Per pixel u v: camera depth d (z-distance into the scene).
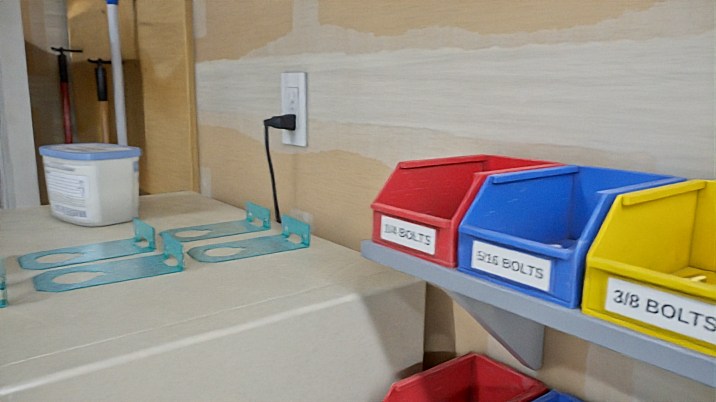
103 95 1.504
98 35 1.692
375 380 0.633
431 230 0.466
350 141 0.813
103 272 0.656
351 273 0.665
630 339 0.341
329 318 0.577
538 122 0.568
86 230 0.850
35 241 0.786
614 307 0.349
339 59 0.812
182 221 0.915
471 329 0.670
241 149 1.084
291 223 0.808
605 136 0.515
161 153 1.381
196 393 0.497
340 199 0.848
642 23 0.479
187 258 0.716
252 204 0.906
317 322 0.568
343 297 0.589
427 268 0.472
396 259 0.502
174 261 0.703
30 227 0.864
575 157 0.540
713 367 0.306
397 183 0.538
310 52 0.867
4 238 0.799
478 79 0.621
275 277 0.647
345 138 0.822
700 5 0.443
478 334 0.662
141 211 0.985
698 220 0.449
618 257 0.383
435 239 0.464
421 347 0.673
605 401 0.544
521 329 0.562
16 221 0.901
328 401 0.595
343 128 0.823
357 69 0.783
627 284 0.341
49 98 2.013
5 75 1.147
